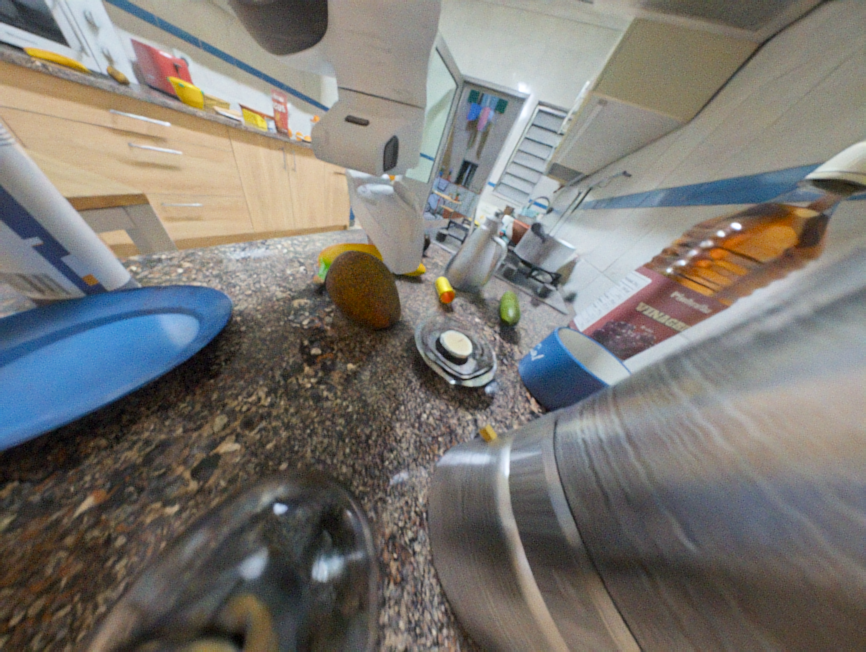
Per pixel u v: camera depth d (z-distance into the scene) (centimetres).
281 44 13.9
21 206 9.4
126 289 13.5
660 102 55.6
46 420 8.5
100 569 7.0
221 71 133.7
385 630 8.1
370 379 16.8
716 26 45.7
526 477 6.7
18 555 6.7
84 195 20.8
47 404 9.2
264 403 12.8
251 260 23.3
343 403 14.5
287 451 11.4
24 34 69.7
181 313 14.9
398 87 14.1
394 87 14.1
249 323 16.8
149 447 9.6
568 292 63.8
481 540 7.5
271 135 133.9
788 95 31.7
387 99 15.7
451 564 8.7
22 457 8.2
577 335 23.2
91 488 8.2
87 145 84.0
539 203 245.4
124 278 14.0
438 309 29.1
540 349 21.7
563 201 176.7
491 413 18.3
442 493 10.8
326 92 194.2
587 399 6.8
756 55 45.4
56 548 7.0
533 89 200.8
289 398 13.5
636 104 57.7
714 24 45.5
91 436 9.2
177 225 121.5
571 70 183.4
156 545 7.7
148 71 103.3
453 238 65.6
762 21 41.1
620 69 56.1
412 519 11.0
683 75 51.9
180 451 9.9
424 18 12.3
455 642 8.4
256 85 151.5
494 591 6.7
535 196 243.9
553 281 62.4
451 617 8.9
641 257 41.8
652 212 47.3
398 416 15.2
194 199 121.7
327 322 20.0
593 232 73.4
